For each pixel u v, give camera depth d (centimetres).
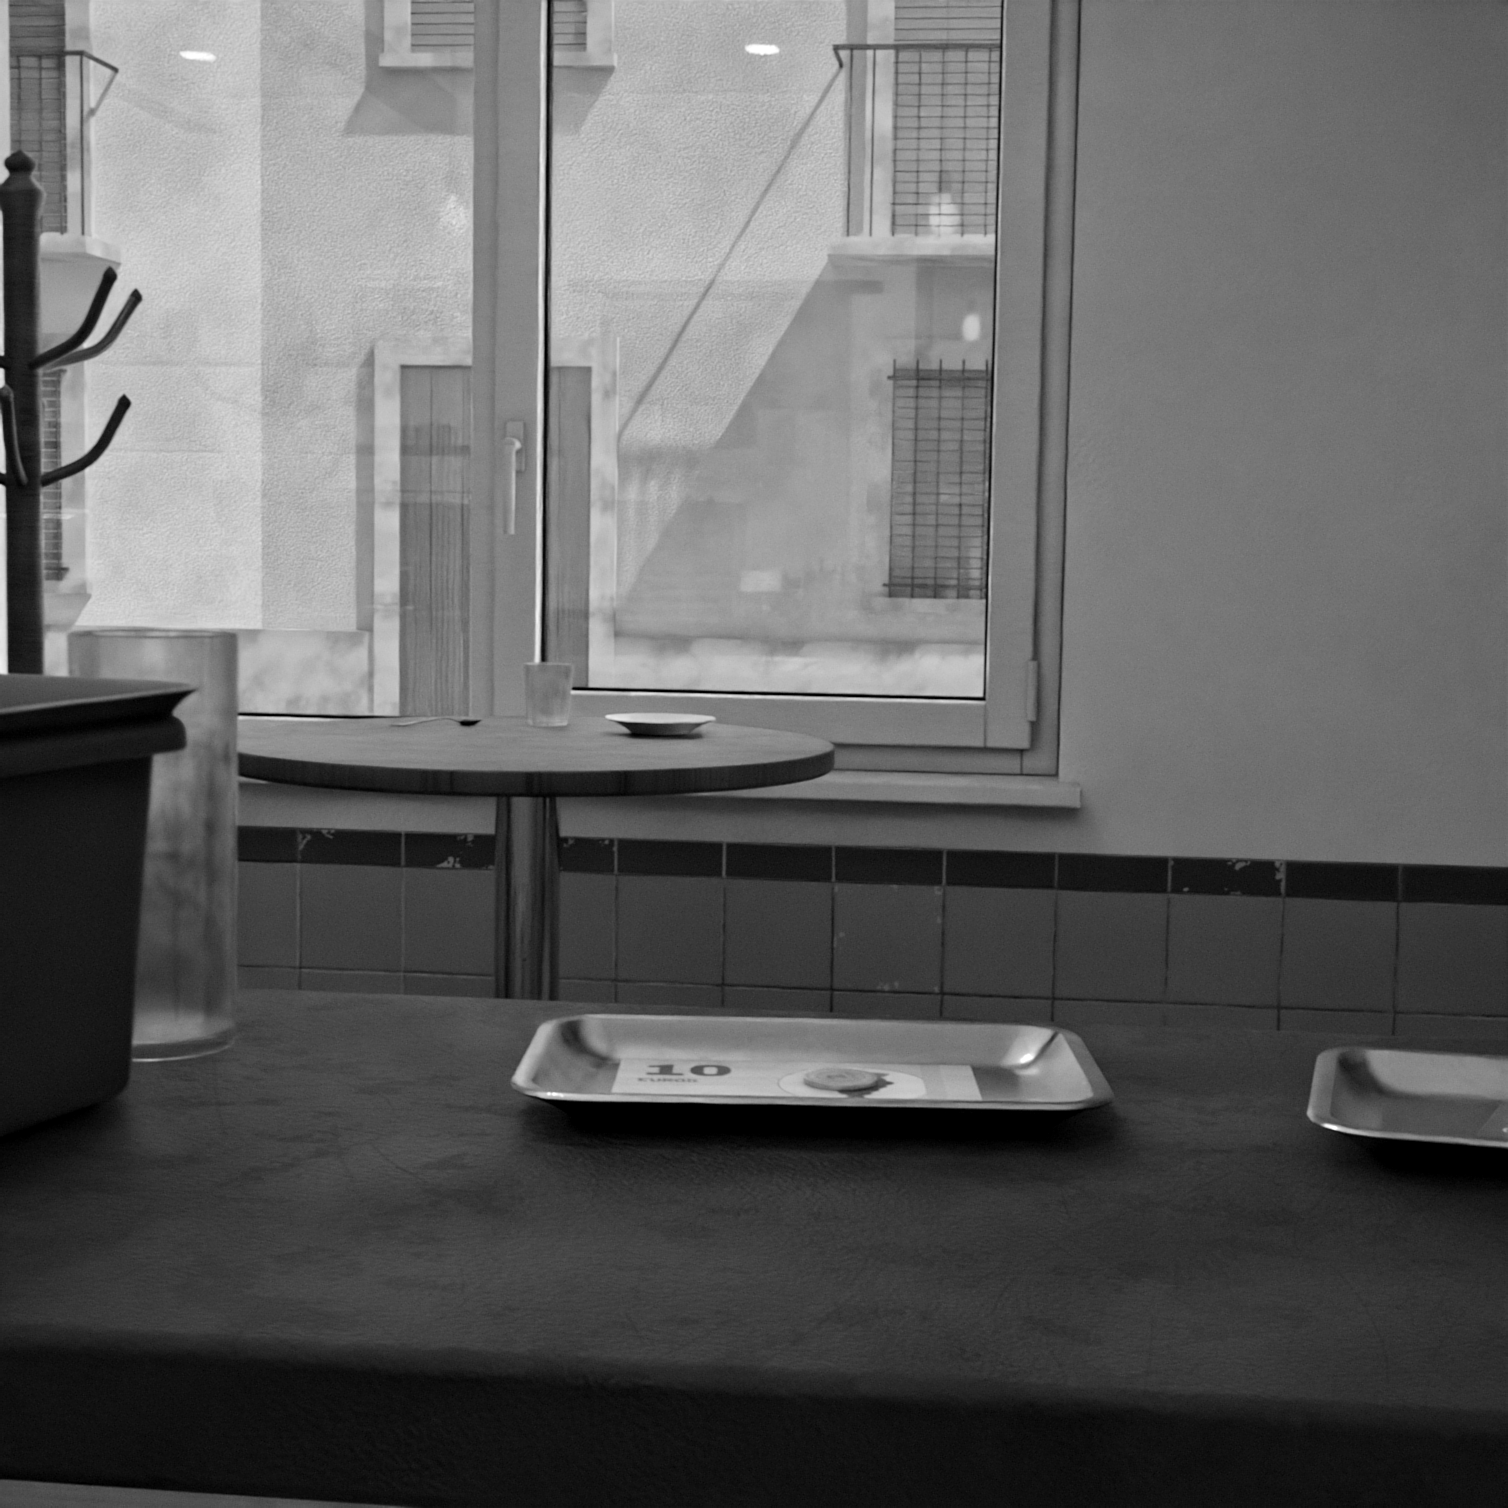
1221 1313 58.0
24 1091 72.0
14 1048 71.3
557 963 243.4
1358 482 298.3
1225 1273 61.2
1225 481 300.3
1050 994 308.6
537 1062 78.3
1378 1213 67.0
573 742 239.9
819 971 312.1
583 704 317.4
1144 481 301.5
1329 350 297.3
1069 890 307.1
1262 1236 64.5
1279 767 302.7
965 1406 52.7
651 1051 84.9
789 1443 53.2
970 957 309.5
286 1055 84.8
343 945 319.7
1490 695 298.7
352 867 318.6
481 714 321.5
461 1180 68.8
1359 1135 71.0
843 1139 74.3
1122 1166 71.6
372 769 212.0
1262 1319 57.6
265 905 320.5
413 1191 67.5
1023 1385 52.9
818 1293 59.0
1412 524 298.0
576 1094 73.9
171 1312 56.7
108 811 74.3
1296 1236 64.6
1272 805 303.2
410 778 210.9
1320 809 302.5
